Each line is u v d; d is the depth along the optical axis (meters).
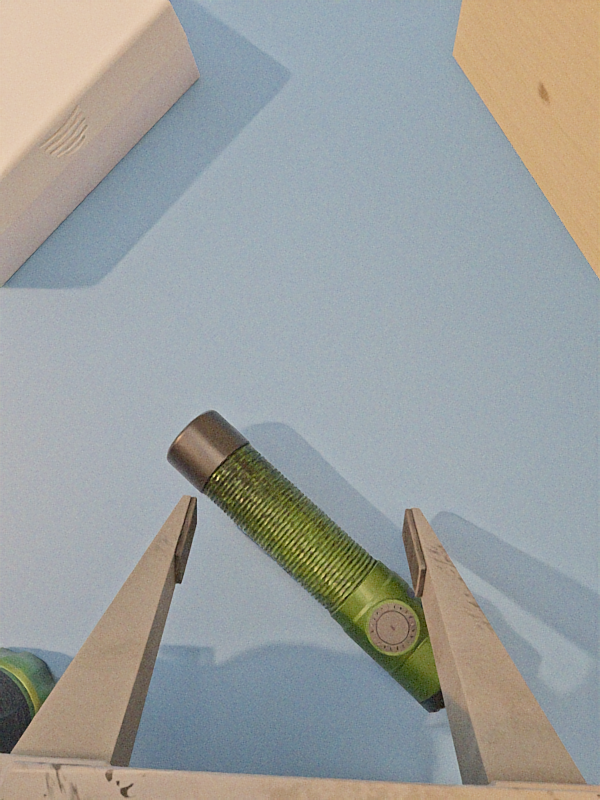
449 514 0.235
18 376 0.261
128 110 0.255
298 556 0.210
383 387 0.245
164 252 0.264
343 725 0.226
